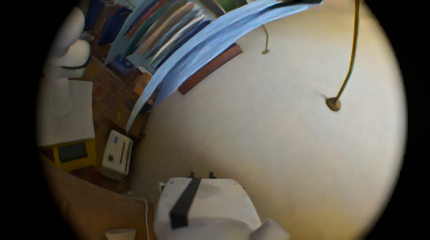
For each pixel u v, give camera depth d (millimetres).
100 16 469
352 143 113
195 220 52
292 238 97
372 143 76
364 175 69
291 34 406
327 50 231
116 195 227
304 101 237
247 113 337
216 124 393
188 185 112
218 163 306
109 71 1063
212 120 416
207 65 583
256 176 227
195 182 126
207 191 109
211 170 307
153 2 681
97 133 714
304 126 212
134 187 593
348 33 168
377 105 81
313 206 115
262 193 196
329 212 86
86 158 439
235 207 79
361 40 122
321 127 181
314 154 169
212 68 601
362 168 78
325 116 183
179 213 53
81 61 125
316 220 93
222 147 328
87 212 96
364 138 94
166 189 102
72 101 221
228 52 544
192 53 260
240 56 563
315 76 239
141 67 1523
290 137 224
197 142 404
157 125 787
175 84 177
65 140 157
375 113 83
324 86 209
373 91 92
